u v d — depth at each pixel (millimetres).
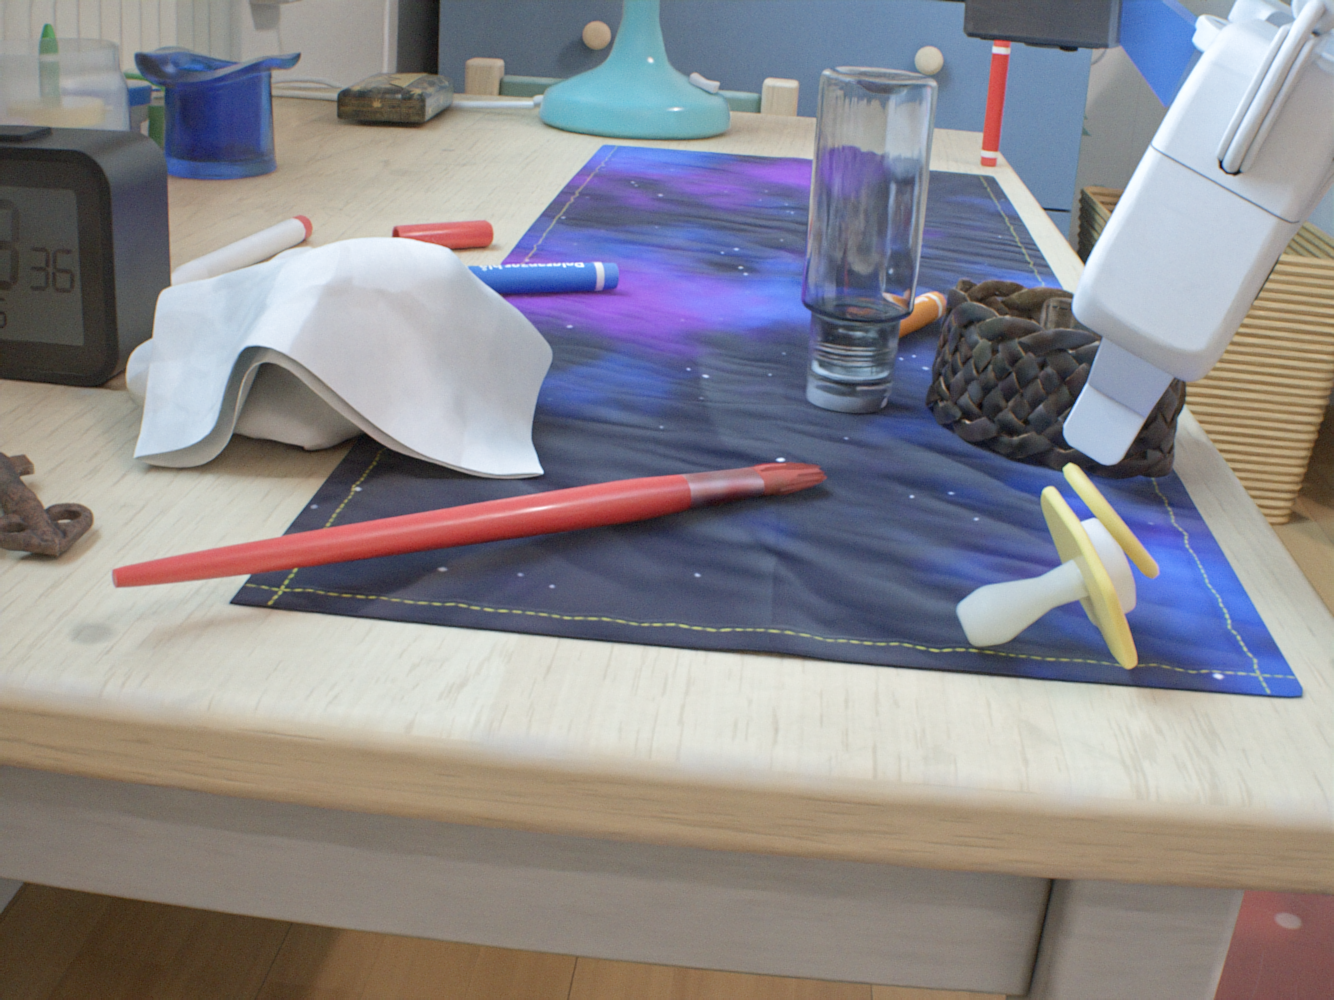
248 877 352
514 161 860
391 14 1874
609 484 372
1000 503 410
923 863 287
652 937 348
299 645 313
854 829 285
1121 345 345
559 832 291
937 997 1011
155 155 459
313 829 345
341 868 348
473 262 629
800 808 284
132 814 348
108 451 407
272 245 614
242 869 351
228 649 309
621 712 296
